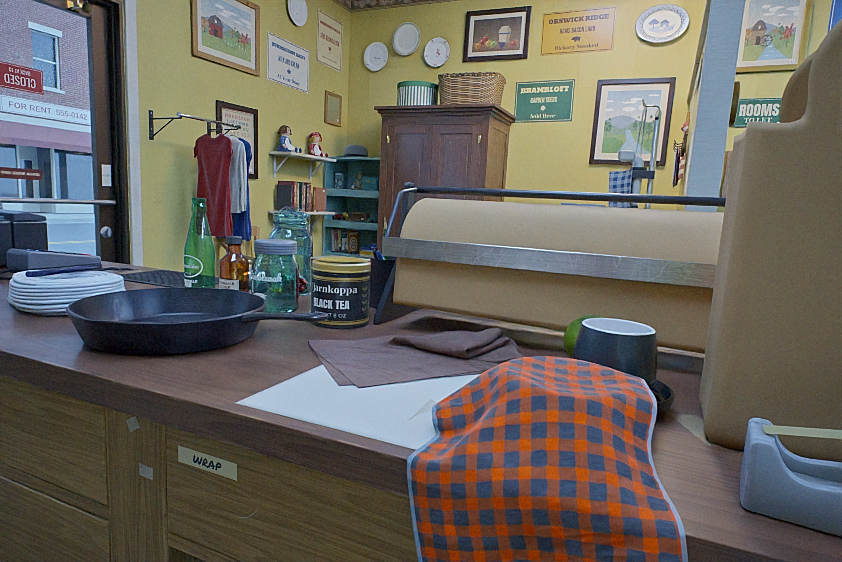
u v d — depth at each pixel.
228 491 0.571
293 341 0.797
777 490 0.385
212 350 0.731
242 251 3.711
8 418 0.730
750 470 0.393
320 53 4.259
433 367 0.698
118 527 0.658
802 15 3.301
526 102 4.057
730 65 1.766
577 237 0.788
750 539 0.363
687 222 0.752
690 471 0.456
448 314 1.050
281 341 0.794
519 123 4.100
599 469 0.404
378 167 4.616
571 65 3.896
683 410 0.598
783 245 0.468
